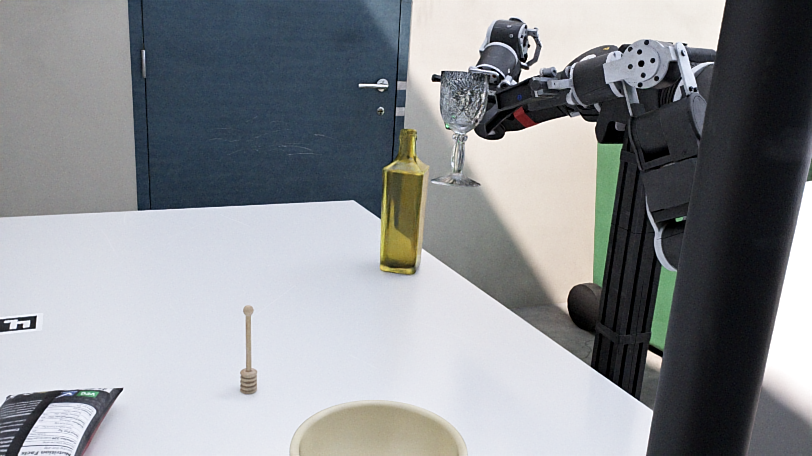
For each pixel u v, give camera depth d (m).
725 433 0.136
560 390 0.924
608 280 1.178
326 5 2.622
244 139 2.640
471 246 3.155
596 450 0.798
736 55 0.122
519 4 2.921
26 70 2.311
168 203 2.598
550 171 3.208
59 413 0.726
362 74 2.746
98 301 1.107
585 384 0.943
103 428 0.783
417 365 0.966
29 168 2.392
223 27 2.505
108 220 1.513
